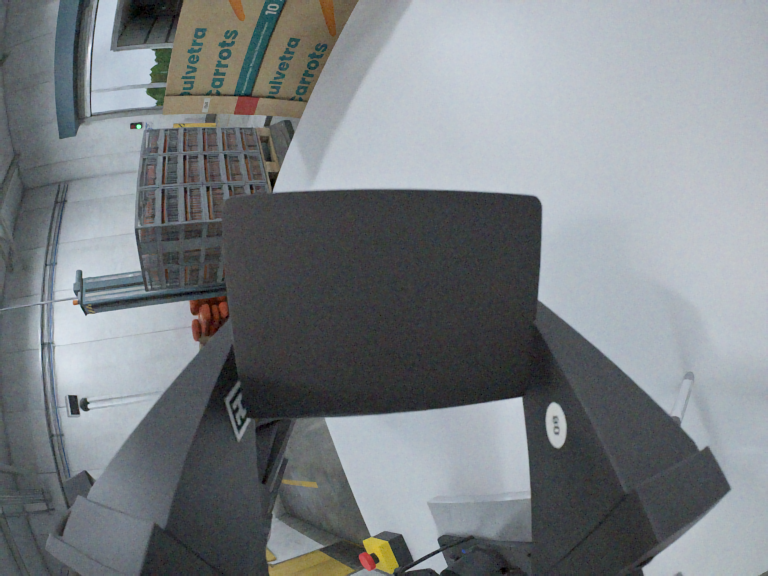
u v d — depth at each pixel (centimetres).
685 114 14.9
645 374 21.1
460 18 30.1
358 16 45.7
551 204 27.1
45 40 245.3
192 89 57.7
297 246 8.2
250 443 9.7
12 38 167.3
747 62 7.5
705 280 16.3
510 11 24.8
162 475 5.6
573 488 6.5
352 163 52.5
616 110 19.9
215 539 6.2
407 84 39.5
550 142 25.9
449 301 8.9
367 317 8.8
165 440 6.5
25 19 159.5
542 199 27.7
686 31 11.4
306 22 53.8
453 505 38.9
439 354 9.2
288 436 24.0
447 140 35.9
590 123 22.2
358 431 61.6
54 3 189.1
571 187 25.1
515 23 24.9
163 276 275.9
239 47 53.5
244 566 7.1
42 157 465.2
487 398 9.8
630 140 19.7
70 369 443.3
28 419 349.0
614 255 22.8
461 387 9.6
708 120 13.3
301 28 54.8
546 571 7.0
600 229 23.6
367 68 45.9
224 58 54.4
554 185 26.5
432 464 44.7
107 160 601.7
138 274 365.3
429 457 45.1
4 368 350.2
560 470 7.3
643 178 19.5
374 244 8.4
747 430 12.2
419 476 47.5
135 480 5.4
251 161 292.3
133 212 639.2
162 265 261.4
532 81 25.6
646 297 20.8
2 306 387.1
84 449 397.4
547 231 27.9
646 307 20.9
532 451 9.3
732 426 13.6
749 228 12.4
